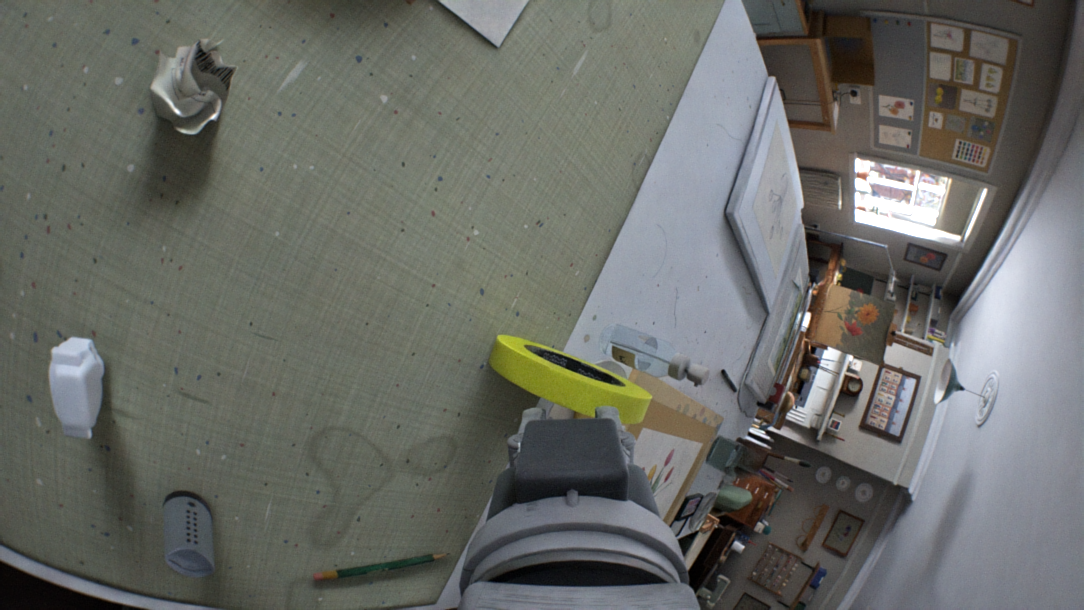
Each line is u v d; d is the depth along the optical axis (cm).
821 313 253.7
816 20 154.2
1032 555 49.2
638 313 45.0
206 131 13.1
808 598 279.2
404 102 20.5
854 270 384.5
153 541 13.5
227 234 15.6
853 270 385.2
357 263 21.7
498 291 30.0
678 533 91.5
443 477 31.0
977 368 191.5
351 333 22.6
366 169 20.4
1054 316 84.7
